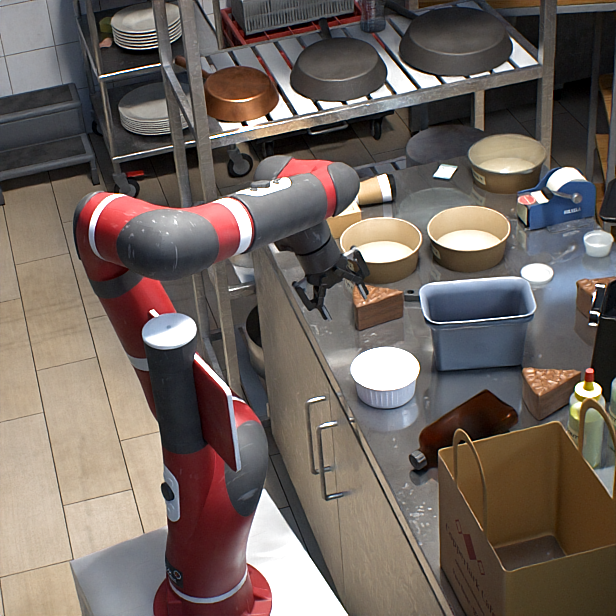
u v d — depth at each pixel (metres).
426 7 3.579
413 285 2.874
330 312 2.832
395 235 2.990
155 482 3.760
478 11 3.366
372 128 5.123
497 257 2.884
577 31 5.025
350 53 3.272
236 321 4.327
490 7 3.533
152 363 1.998
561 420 2.476
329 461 2.898
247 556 2.426
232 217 1.998
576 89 5.296
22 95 5.264
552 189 2.972
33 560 3.573
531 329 2.703
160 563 2.439
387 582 2.578
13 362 4.295
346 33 3.554
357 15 5.112
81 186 5.154
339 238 3.056
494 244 2.846
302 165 2.255
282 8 5.115
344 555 2.971
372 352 2.622
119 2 5.221
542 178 3.157
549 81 3.252
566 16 4.979
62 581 3.498
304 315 2.836
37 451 3.929
